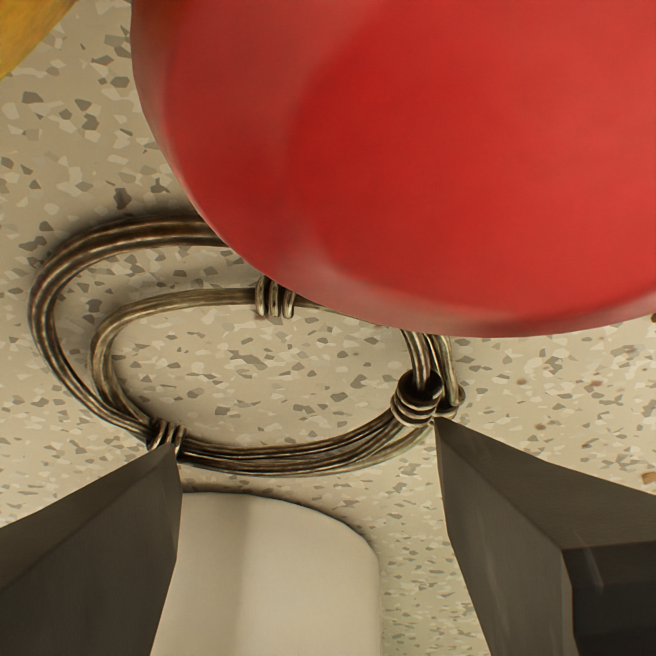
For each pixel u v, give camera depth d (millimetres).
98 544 158
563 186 90
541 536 130
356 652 262
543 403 235
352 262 98
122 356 224
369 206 92
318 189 91
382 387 231
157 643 245
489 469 158
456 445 174
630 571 118
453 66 80
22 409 240
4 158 179
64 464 260
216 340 219
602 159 87
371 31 78
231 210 97
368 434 228
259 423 244
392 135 86
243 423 244
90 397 223
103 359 216
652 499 137
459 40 78
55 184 184
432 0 76
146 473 178
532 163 88
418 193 91
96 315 213
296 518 266
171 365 226
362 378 229
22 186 184
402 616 331
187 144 91
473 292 101
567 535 127
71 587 148
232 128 88
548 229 94
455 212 93
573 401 234
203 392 234
